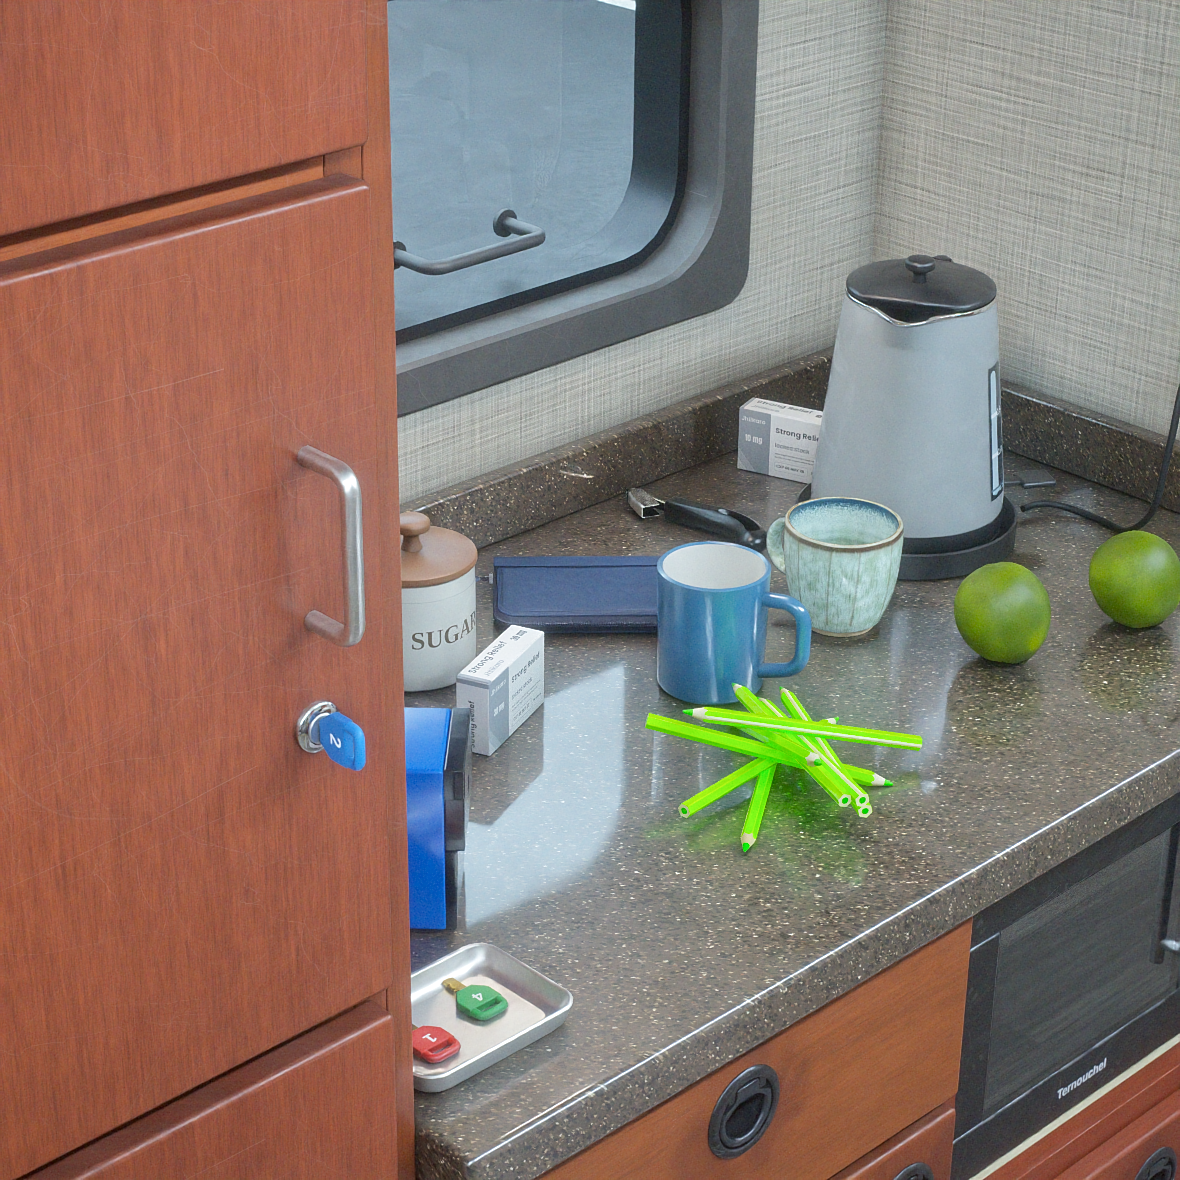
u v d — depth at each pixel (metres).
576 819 1.768
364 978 1.369
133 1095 1.279
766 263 2.304
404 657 1.910
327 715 1.270
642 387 2.243
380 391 1.268
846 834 1.754
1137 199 2.173
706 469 2.291
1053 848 1.779
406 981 1.425
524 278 2.175
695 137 2.219
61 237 1.111
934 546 2.097
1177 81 2.111
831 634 2.009
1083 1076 2.046
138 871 1.232
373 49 1.195
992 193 2.282
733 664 1.894
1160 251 2.172
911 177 2.343
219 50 1.110
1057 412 2.277
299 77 1.145
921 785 1.813
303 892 1.315
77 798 1.191
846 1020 1.712
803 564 1.979
